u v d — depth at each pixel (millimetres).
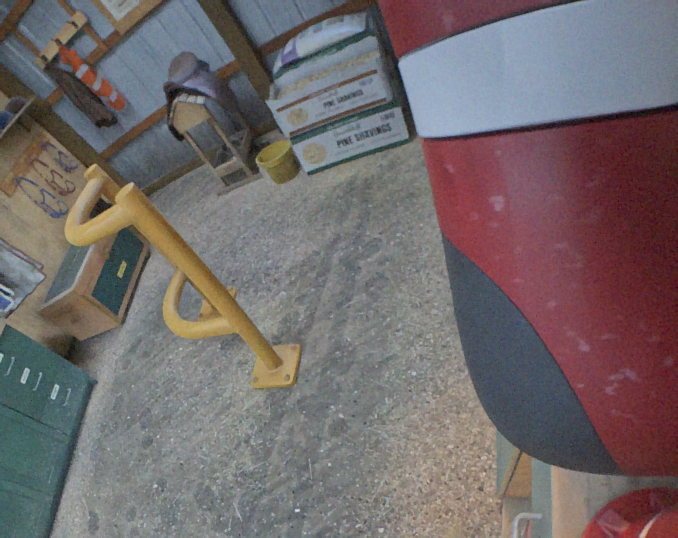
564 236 78
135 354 2535
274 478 1616
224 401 1914
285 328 1805
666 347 75
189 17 1673
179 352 2250
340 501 1409
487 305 121
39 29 1781
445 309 1314
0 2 1540
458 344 1252
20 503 2273
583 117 55
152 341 2460
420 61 73
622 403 96
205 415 1967
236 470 1749
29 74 2163
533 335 109
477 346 143
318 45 1439
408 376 1358
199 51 1921
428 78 76
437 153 97
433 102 81
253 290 2016
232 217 2378
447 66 67
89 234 1127
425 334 1349
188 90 1791
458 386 1224
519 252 94
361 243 1653
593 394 103
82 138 2775
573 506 326
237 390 1882
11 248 1951
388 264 1530
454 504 1145
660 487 258
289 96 1542
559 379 111
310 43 1447
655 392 85
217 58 1957
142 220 1020
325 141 1760
